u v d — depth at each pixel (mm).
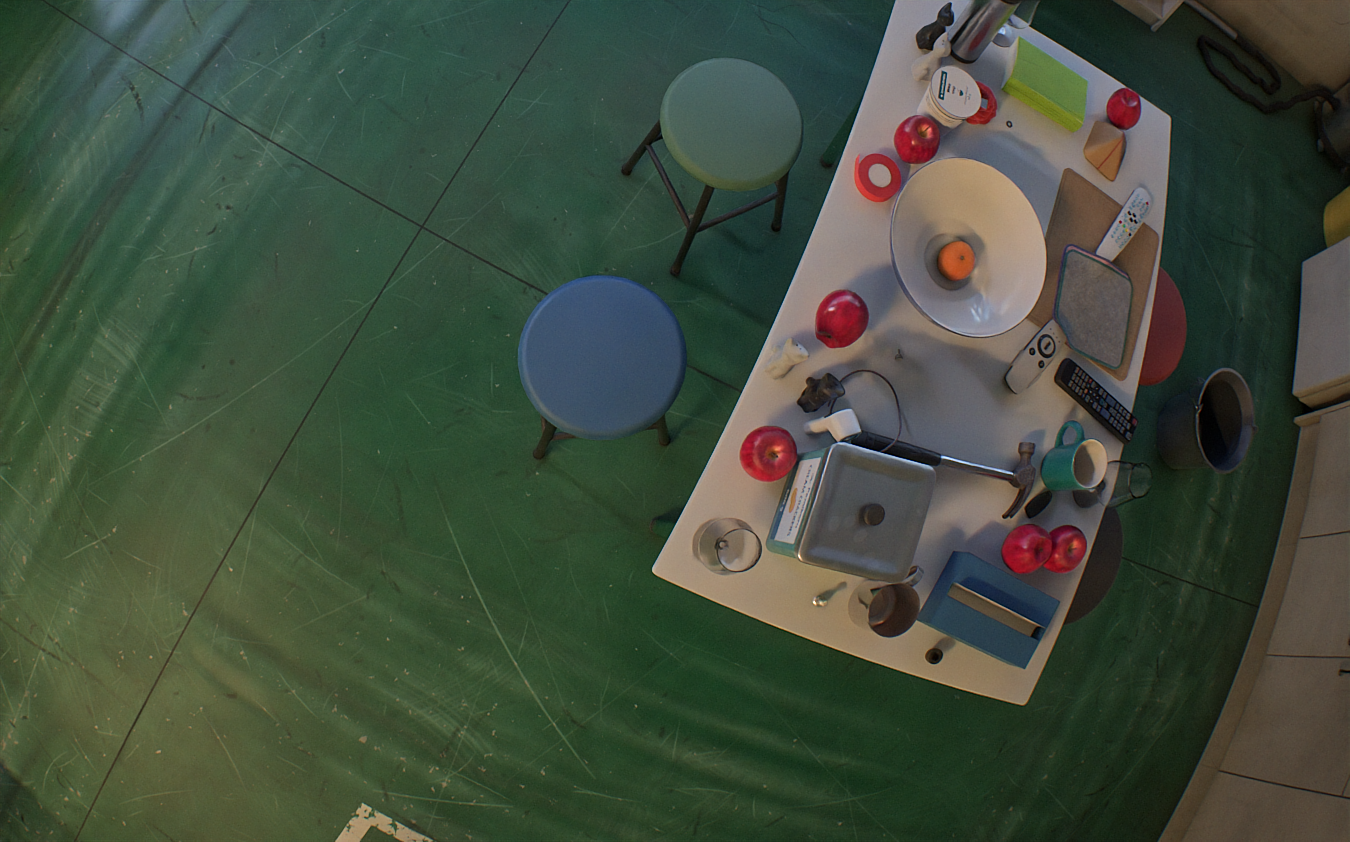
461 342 1790
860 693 1395
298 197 1949
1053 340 1010
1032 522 910
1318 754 626
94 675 1371
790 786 1296
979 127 1192
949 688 1374
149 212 1931
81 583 1484
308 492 1631
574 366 1325
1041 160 1165
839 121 2030
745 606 892
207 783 1270
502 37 2147
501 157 1992
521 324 1809
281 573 1543
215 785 1270
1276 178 1936
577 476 1656
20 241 1890
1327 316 1495
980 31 1154
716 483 968
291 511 1610
